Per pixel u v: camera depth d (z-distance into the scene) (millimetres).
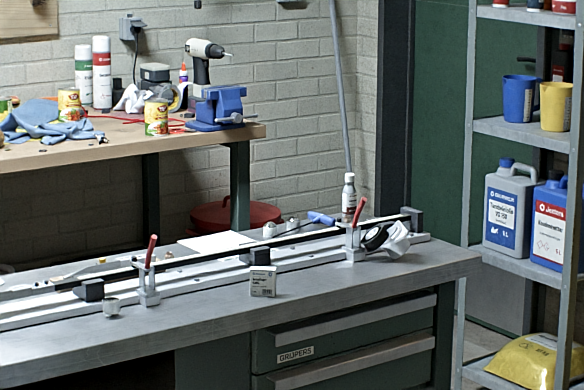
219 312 2148
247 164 3852
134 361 4353
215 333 2128
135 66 4331
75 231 4305
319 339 2352
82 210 4307
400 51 4841
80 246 4328
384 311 2399
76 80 4126
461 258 2485
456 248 2557
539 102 3844
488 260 3836
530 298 4255
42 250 4236
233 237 2622
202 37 4482
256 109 4693
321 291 2270
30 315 2064
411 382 2533
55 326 2061
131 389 4100
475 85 4599
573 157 3470
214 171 4627
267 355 2280
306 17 4758
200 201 4613
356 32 4927
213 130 3696
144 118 3896
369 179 4980
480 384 3936
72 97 3793
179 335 2081
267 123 4738
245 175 3855
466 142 3852
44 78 4119
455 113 4715
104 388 4103
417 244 2584
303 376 2300
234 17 4552
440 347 2553
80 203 4297
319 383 2374
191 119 3897
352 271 2393
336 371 2350
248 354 2278
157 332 2052
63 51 4145
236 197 3860
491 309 4673
